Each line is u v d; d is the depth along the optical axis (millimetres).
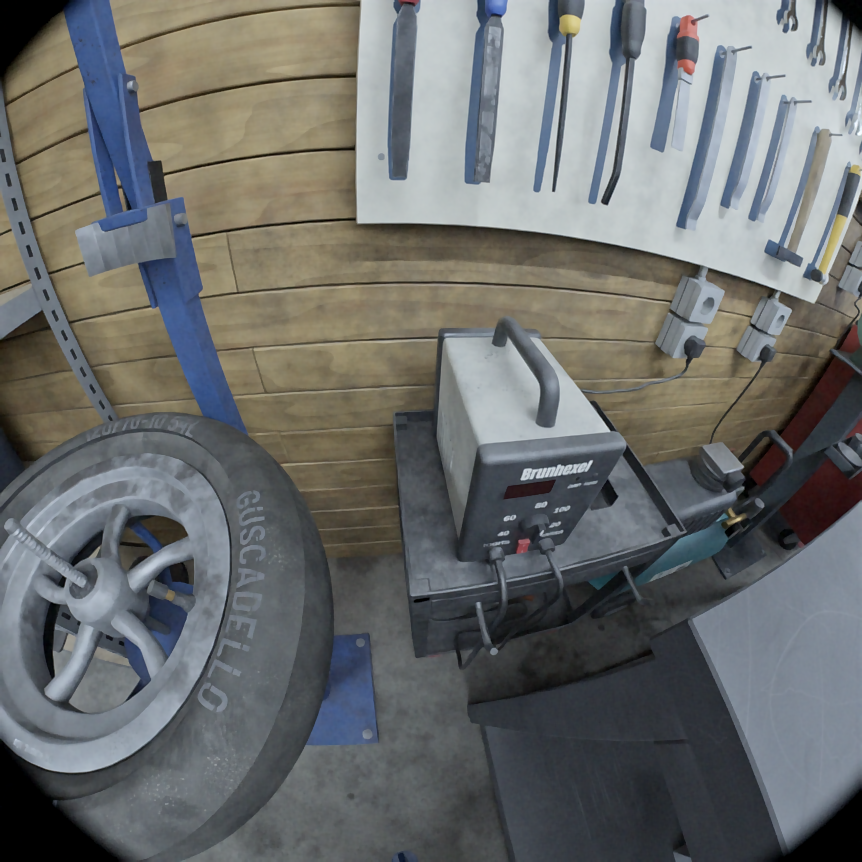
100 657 479
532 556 412
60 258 286
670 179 358
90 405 457
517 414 320
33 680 90
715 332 626
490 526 338
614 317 560
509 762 416
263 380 519
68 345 344
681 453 943
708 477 628
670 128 307
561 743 441
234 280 404
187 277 300
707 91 266
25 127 148
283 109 277
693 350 537
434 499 476
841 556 109
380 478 736
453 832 403
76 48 78
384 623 822
